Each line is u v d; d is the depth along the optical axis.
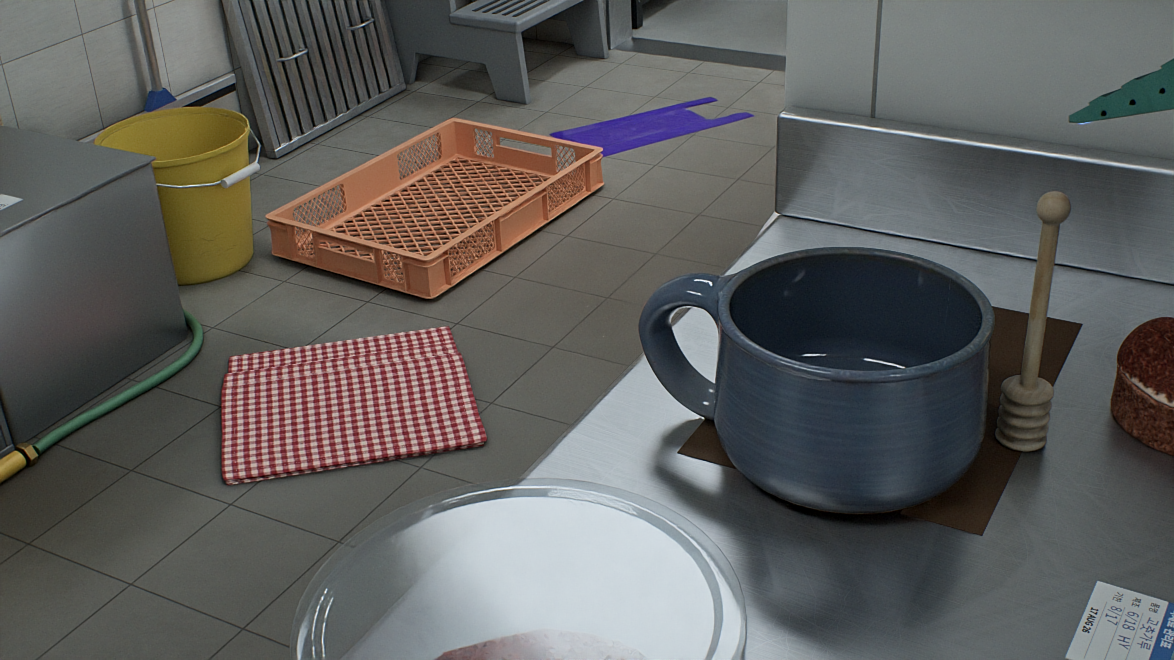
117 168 2.249
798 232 0.742
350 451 2.094
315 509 1.987
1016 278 0.685
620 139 3.202
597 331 2.410
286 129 3.217
